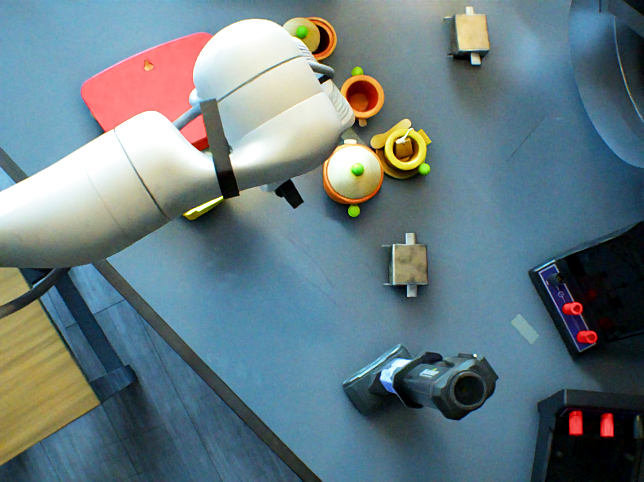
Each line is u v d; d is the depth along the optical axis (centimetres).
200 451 190.3
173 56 108.9
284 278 110.4
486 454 111.5
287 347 109.6
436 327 112.4
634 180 118.2
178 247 109.1
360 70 111.3
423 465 110.3
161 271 108.5
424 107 115.2
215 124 53.0
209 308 108.8
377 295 111.8
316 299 110.7
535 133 117.0
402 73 115.3
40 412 120.2
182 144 53.5
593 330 111.6
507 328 113.6
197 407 191.2
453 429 111.3
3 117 107.8
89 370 188.9
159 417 189.9
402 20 116.1
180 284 108.6
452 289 113.2
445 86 115.9
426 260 110.0
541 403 111.5
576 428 103.9
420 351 111.8
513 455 112.0
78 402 121.1
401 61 115.5
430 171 114.4
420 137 110.9
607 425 104.7
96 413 188.2
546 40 118.7
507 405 112.5
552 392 113.5
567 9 119.6
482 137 115.9
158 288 108.2
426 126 115.0
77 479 186.1
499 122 116.4
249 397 108.3
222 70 52.9
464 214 114.4
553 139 117.2
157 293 108.1
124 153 52.6
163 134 52.9
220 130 53.0
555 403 106.5
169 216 54.7
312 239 111.4
